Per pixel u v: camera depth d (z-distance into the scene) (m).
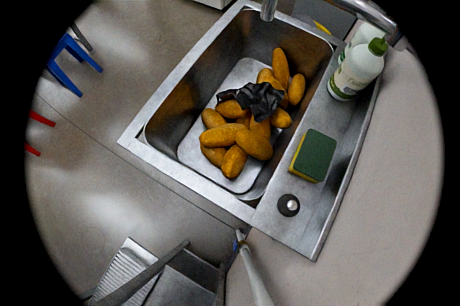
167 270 0.638
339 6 0.189
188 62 0.438
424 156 0.168
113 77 1.378
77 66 1.410
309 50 0.526
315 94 0.424
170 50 1.455
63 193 1.129
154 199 1.143
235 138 0.491
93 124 1.267
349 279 0.185
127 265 0.610
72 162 1.188
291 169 0.358
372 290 0.147
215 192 0.358
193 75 0.463
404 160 0.199
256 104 0.471
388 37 0.185
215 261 1.058
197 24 1.543
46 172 1.161
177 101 0.457
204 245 1.081
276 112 0.511
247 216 0.348
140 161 1.204
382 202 0.203
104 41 1.485
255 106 0.470
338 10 1.112
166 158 0.373
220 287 0.702
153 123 0.415
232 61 0.622
